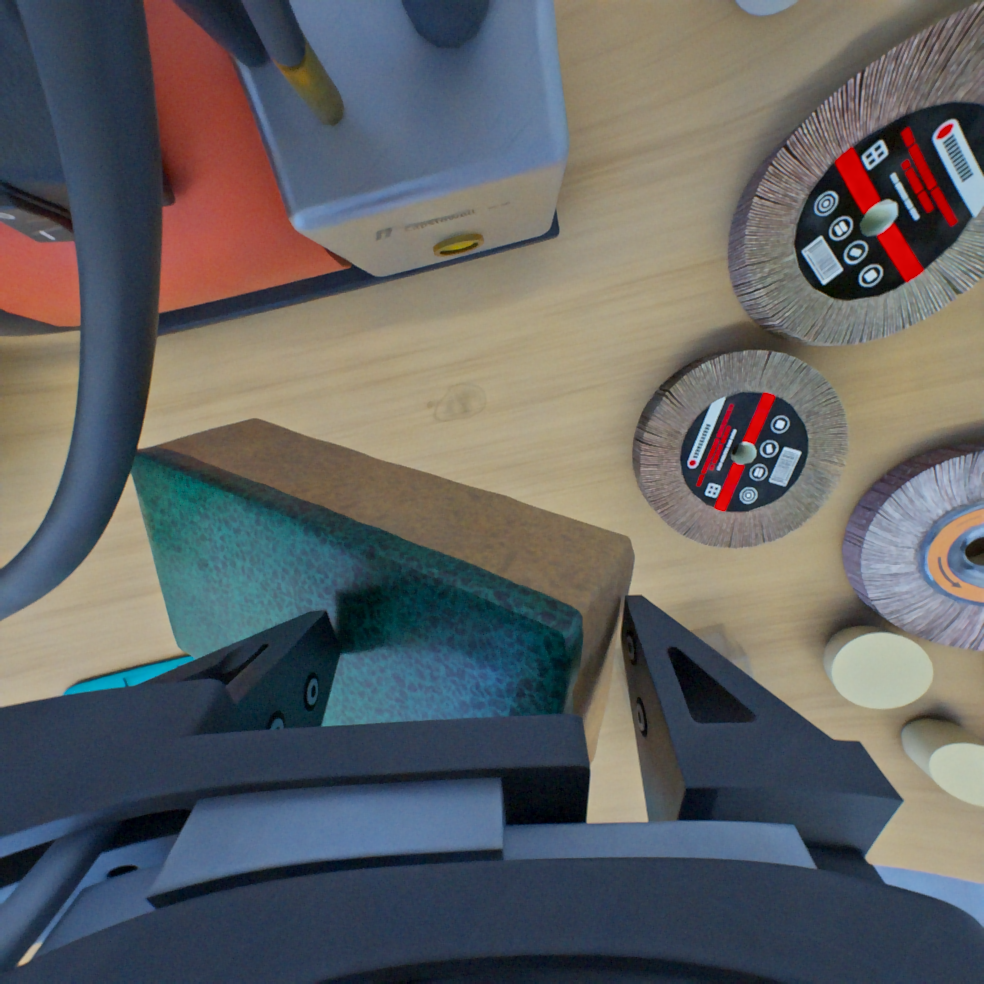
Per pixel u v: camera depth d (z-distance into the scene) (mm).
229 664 105
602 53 314
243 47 184
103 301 112
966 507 351
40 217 203
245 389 370
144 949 59
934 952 57
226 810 69
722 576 393
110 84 104
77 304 259
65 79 103
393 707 132
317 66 170
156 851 77
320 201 201
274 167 200
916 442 364
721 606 400
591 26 311
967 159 301
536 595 104
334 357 362
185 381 370
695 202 330
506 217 251
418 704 126
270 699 97
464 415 369
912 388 355
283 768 70
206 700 79
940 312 343
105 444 127
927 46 292
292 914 58
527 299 348
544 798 73
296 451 165
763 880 58
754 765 91
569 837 68
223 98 203
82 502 137
